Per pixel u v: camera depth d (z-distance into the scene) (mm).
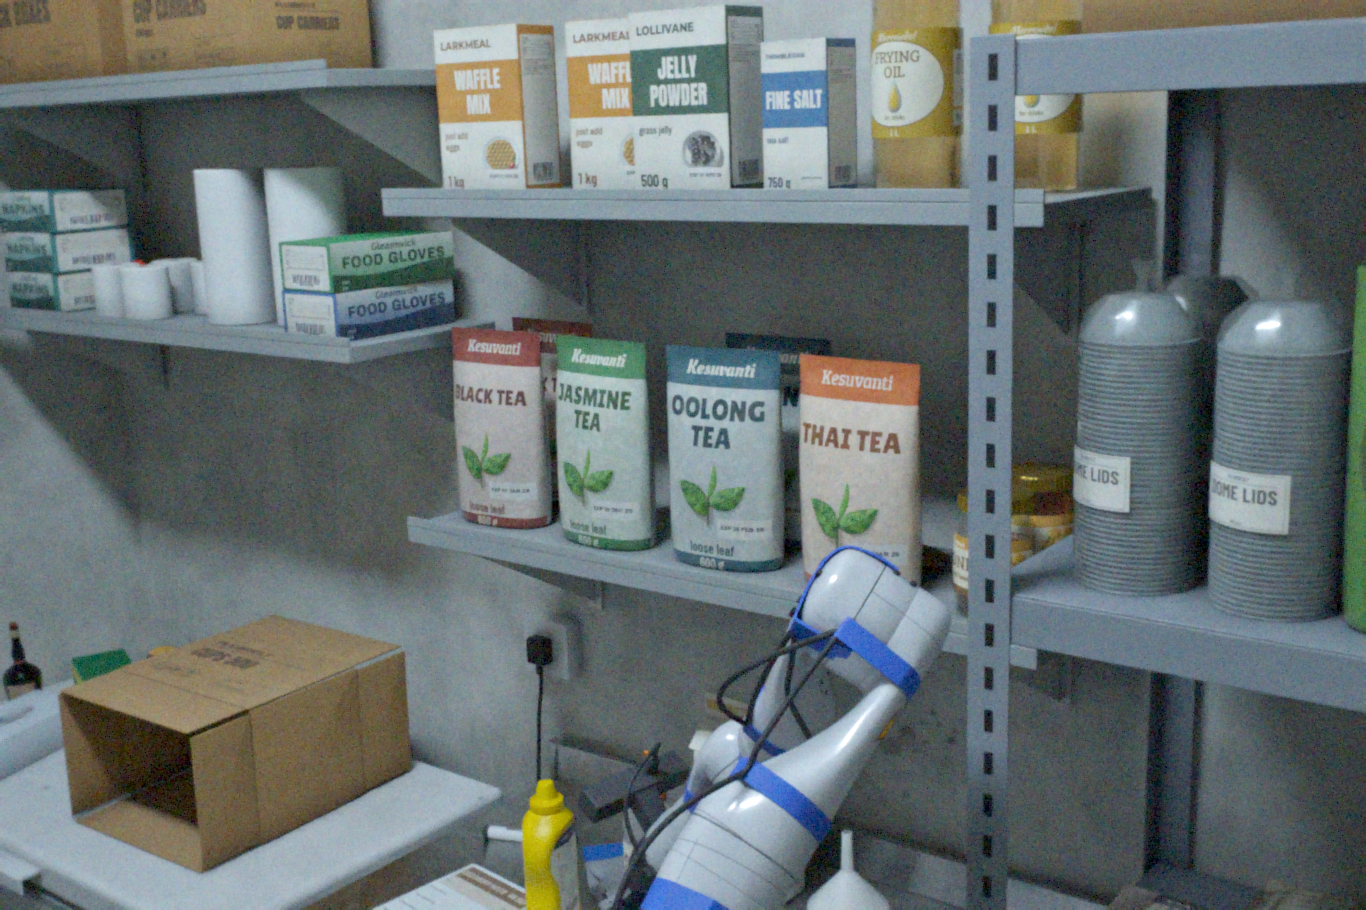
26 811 2232
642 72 1696
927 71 1494
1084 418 1239
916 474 1587
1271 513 1142
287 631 2357
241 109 2463
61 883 2065
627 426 1798
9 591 2699
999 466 1229
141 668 2217
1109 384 1208
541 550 1844
